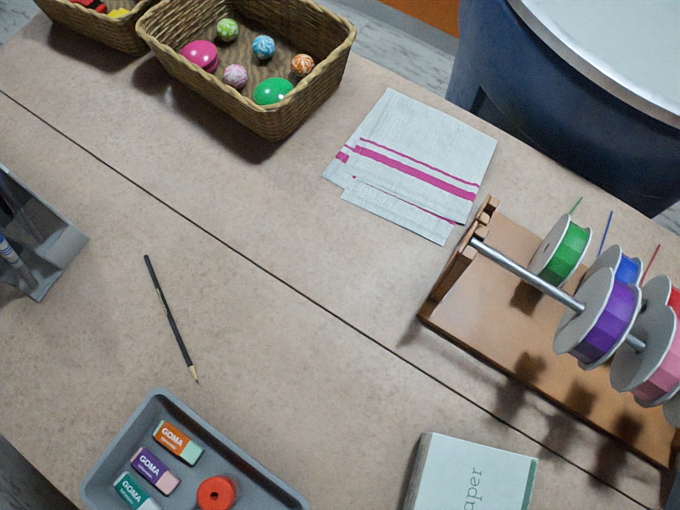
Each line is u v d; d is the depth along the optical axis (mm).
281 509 466
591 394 499
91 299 543
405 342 533
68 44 687
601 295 365
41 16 712
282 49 673
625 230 587
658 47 541
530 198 600
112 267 557
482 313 531
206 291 549
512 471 427
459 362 525
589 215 593
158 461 470
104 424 493
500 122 759
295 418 502
